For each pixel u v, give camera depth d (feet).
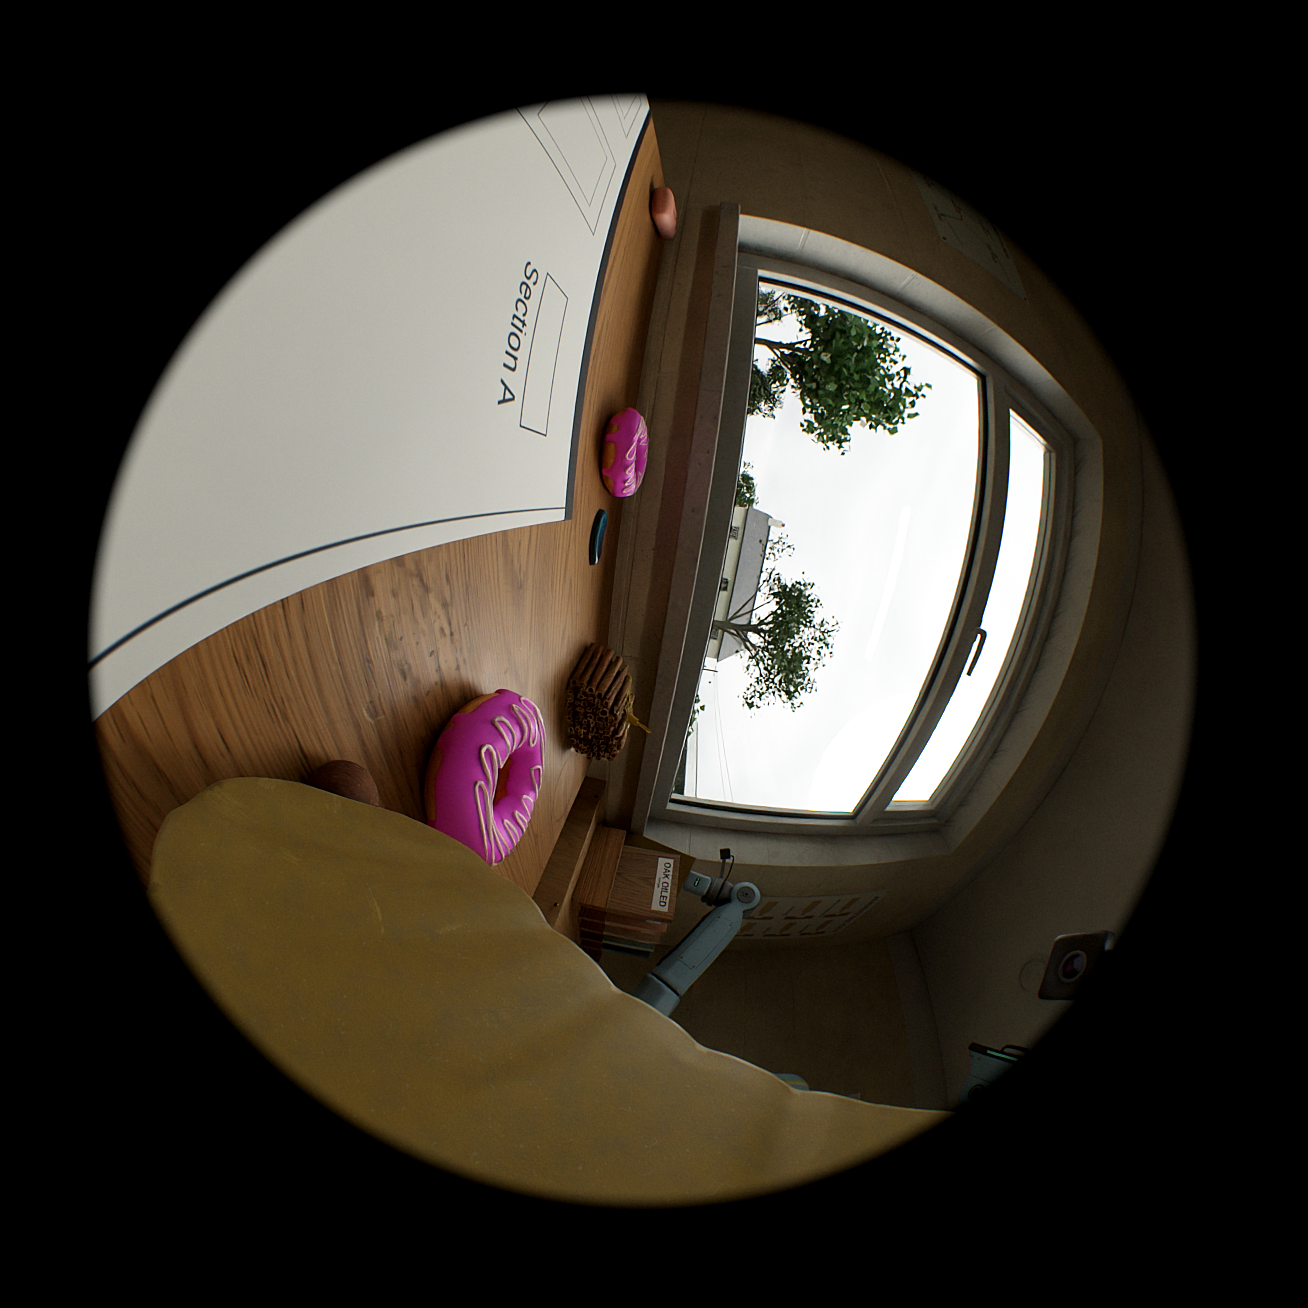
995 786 1.751
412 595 0.348
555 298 0.363
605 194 0.231
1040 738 1.382
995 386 0.831
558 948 0.169
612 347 0.743
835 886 2.319
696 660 2.059
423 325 0.178
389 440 0.224
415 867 0.173
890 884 2.273
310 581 0.184
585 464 0.842
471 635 0.505
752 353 1.285
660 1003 1.056
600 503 1.075
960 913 2.122
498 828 0.478
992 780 1.817
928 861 2.085
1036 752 1.434
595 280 0.446
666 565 1.499
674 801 2.690
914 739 2.010
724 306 0.875
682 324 1.014
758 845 2.449
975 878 2.206
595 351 0.647
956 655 1.702
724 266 0.759
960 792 2.135
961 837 1.966
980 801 1.890
